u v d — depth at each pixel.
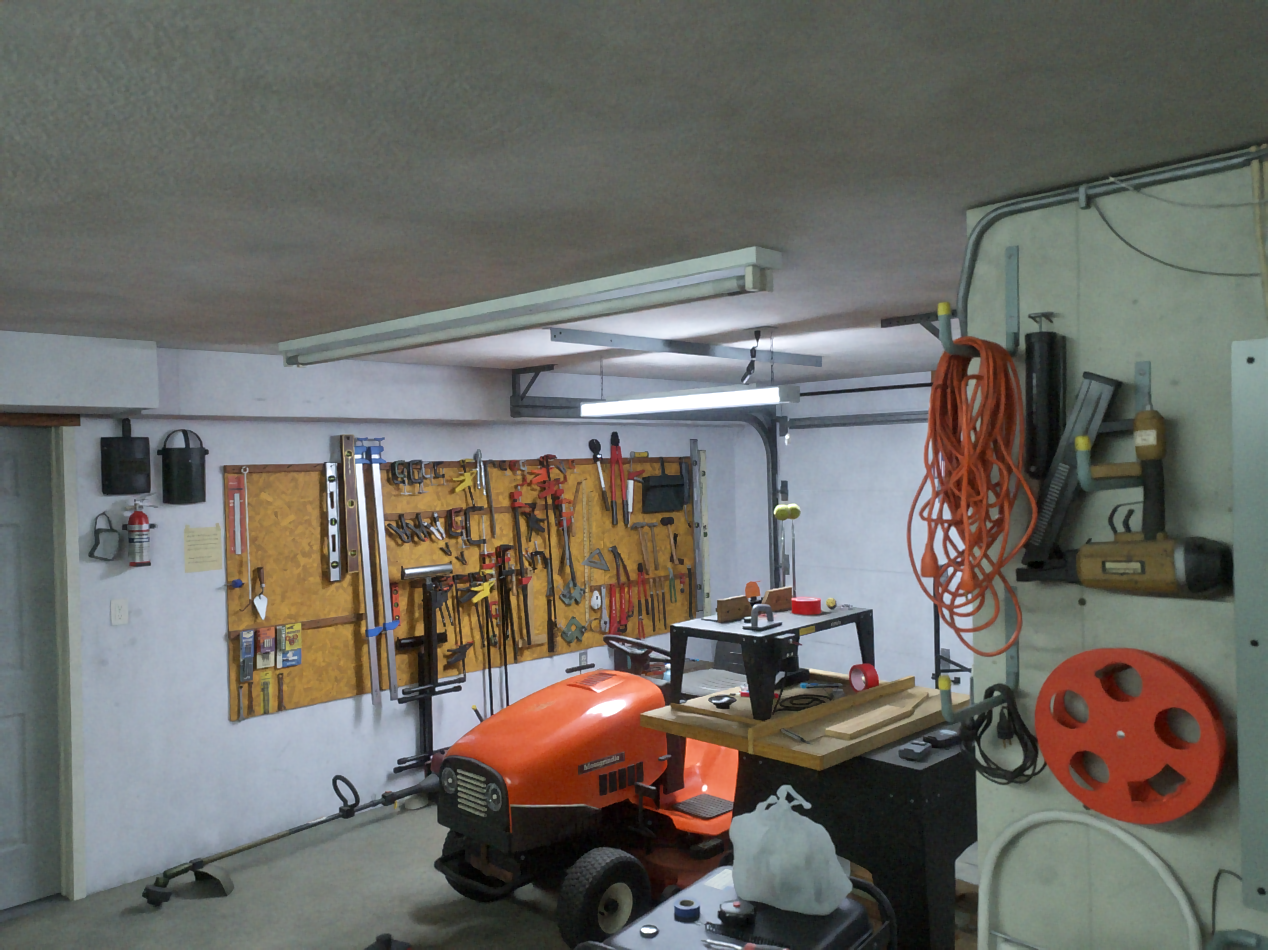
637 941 2.227
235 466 4.762
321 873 4.490
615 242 2.382
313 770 5.070
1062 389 1.984
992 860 2.125
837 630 6.757
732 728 3.298
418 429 5.504
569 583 6.238
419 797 5.287
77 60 1.289
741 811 3.452
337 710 5.161
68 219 2.084
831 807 3.203
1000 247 2.107
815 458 6.842
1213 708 1.822
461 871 4.030
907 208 2.128
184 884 4.427
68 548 4.280
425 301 3.176
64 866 4.345
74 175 1.779
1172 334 1.879
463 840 4.048
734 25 1.215
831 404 6.806
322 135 1.581
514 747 3.681
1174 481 1.884
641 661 4.286
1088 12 1.213
